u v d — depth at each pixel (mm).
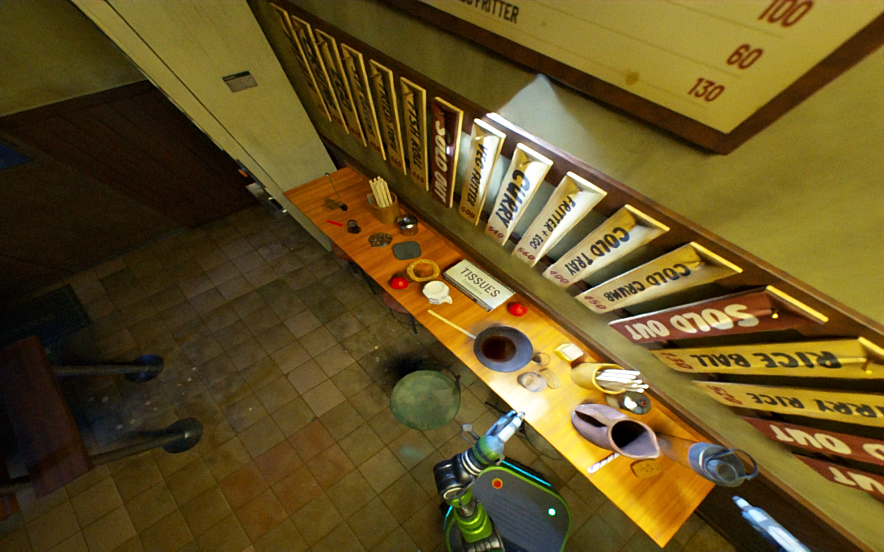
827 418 382
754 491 756
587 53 278
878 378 307
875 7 162
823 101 206
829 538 659
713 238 325
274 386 1598
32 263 1705
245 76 838
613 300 528
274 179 1194
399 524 1326
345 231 1037
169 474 1397
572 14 264
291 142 1096
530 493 1191
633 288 466
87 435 1467
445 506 1299
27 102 1166
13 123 1183
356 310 1823
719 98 235
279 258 1997
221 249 2024
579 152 379
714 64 223
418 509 1353
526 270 750
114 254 1980
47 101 1194
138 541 1278
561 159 390
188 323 1760
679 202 334
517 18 300
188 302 1827
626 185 363
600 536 1319
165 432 1470
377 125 696
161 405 1540
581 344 817
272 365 1651
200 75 780
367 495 1373
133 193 1677
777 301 310
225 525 1310
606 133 335
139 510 1329
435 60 439
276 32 761
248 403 1554
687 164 299
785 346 349
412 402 1049
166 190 1768
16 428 967
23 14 996
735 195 289
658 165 320
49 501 1338
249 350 1689
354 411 1546
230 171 1896
